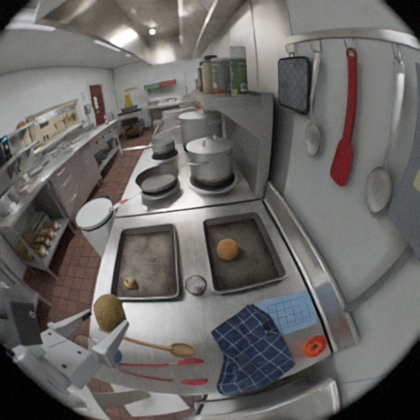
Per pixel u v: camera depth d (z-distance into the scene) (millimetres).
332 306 317
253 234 672
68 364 54
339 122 327
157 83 4567
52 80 1711
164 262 590
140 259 600
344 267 342
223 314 421
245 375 228
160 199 908
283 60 441
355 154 297
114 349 128
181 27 1558
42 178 1379
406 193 117
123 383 191
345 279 328
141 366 262
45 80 1515
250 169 880
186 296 479
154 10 1136
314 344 241
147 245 658
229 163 902
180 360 295
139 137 5161
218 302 456
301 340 299
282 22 358
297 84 421
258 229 690
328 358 262
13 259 928
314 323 331
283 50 442
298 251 548
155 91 5125
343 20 139
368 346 128
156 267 572
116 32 971
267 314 394
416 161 91
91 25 551
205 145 884
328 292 351
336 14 143
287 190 685
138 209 850
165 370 262
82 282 1302
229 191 923
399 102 114
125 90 4880
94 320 368
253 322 369
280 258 537
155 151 1281
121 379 203
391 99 143
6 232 925
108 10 659
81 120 3066
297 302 409
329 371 211
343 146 306
